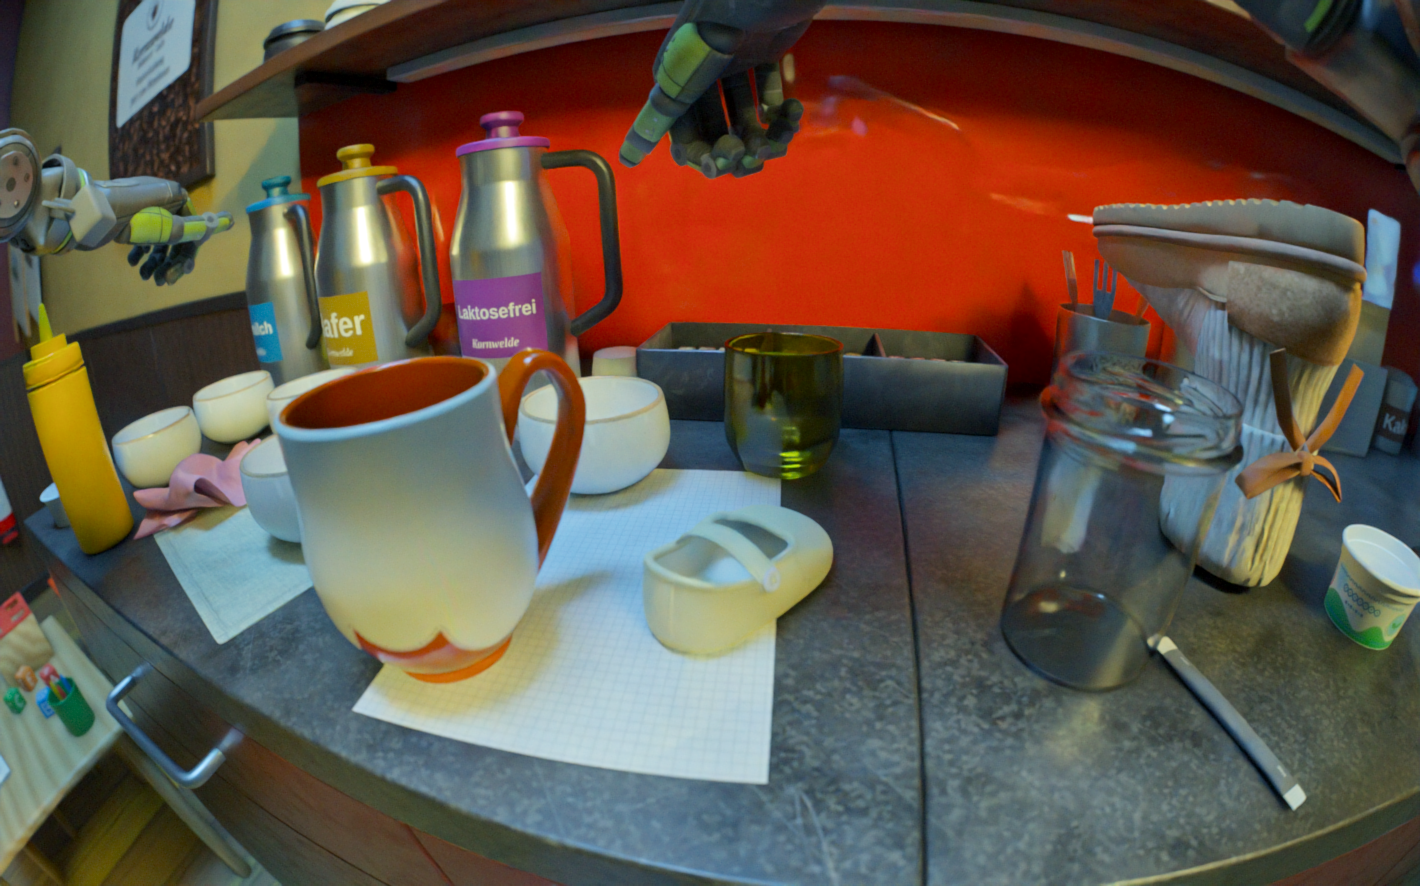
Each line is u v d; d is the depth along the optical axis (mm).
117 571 257
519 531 208
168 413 406
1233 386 222
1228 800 129
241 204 710
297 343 558
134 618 220
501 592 199
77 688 480
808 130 525
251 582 267
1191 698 179
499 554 196
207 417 427
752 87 517
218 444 469
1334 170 359
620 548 312
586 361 667
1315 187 380
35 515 310
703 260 603
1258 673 179
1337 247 147
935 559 295
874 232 553
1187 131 418
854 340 538
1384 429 372
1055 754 172
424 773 173
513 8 414
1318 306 161
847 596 271
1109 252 338
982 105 474
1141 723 175
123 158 707
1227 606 226
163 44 583
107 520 277
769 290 601
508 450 213
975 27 418
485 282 456
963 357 523
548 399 395
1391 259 361
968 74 464
